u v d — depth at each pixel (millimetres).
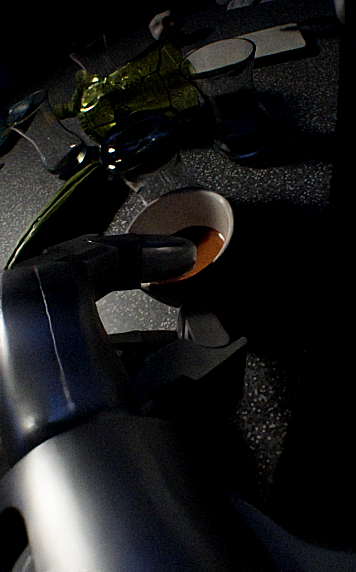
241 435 190
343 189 905
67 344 92
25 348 88
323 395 972
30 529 50
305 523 820
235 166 293
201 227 234
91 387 85
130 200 323
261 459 180
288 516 846
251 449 184
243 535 50
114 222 317
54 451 64
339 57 321
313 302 212
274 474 174
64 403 80
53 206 304
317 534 793
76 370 87
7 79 731
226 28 447
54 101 543
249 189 274
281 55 343
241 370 139
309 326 206
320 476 868
